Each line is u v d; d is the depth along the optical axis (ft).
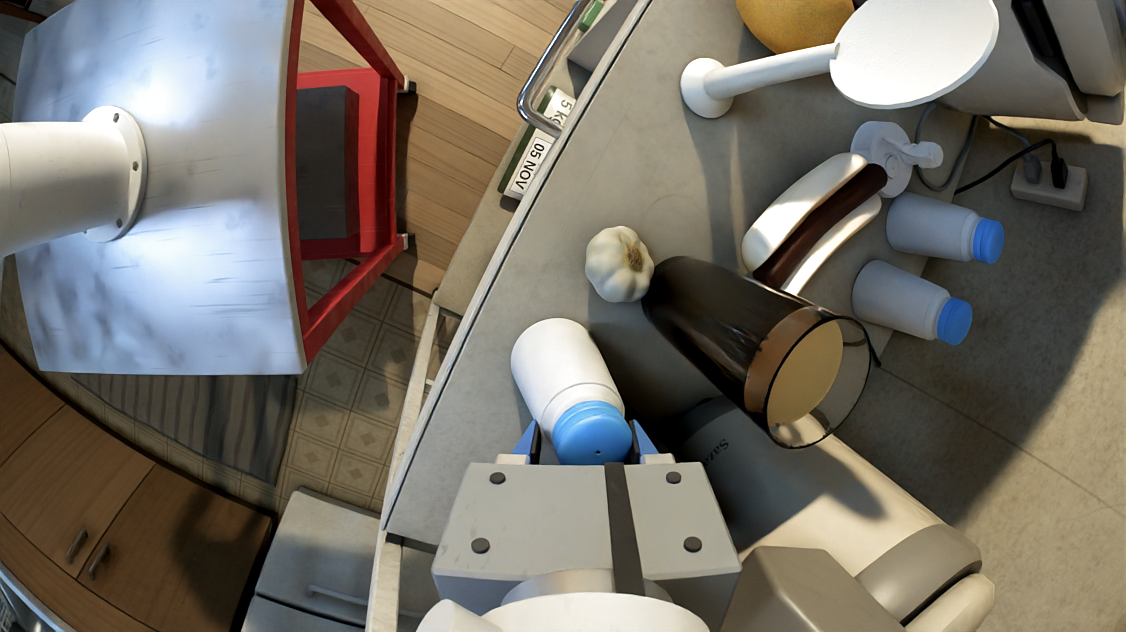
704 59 0.837
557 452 0.638
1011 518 0.805
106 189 0.634
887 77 0.426
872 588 0.501
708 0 0.809
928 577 0.469
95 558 1.496
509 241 0.865
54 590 0.937
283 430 3.452
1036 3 0.427
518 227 0.862
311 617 2.391
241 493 3.510
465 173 3.332
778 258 0.897
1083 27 0.352
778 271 0.889
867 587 0.507
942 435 1.139
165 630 1.618
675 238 0.967
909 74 0.393
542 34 3.132
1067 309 0.850
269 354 1.034
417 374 2.031
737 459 0.877
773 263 0.894
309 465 3.665
